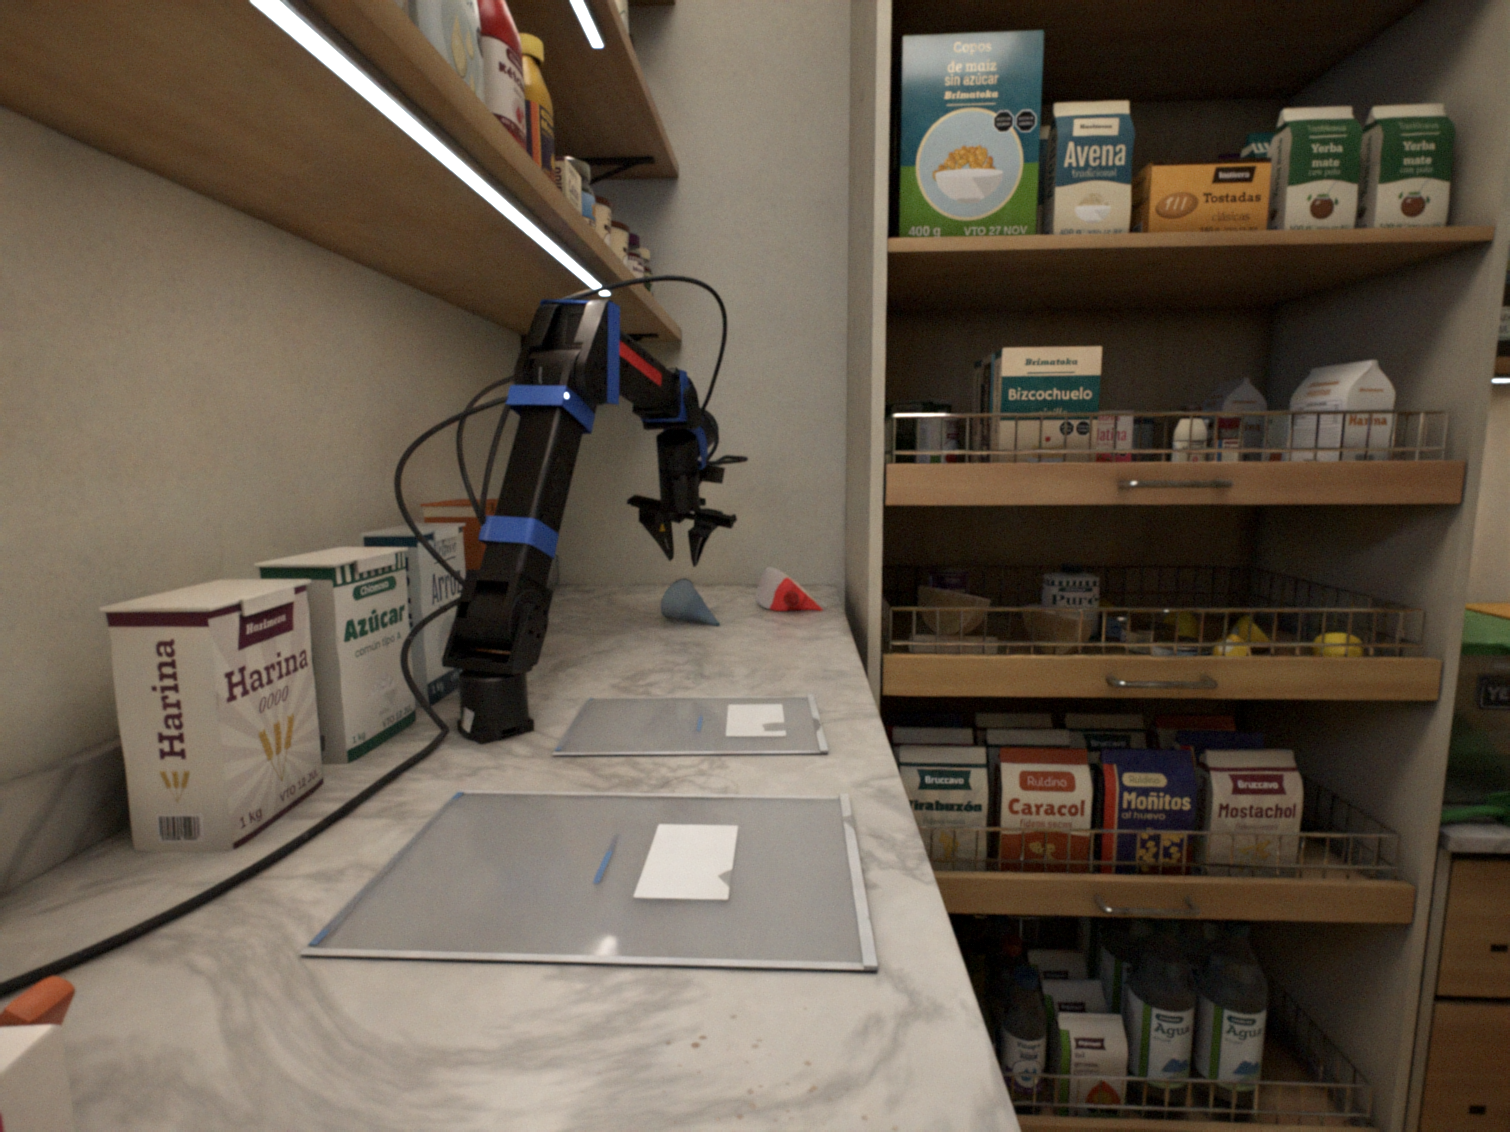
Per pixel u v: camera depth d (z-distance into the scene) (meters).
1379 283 1.178
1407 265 1.118
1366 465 1.029
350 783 0.623
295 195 0.650
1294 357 1.377
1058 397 1.075
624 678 0.911
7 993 0.379
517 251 0.833
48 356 0.515
